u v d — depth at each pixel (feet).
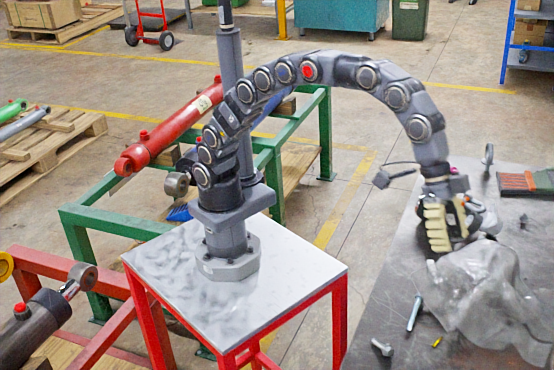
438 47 16.976
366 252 8.919
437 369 3.551
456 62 15.810
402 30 17.625
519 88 14.015
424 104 2.626
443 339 3.761
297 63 3.003
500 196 5.164
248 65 16.595
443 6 20.877
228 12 3.783
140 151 7.346
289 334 7.546
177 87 15.467
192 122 8.355
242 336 3.888
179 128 8.057
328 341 7.395
